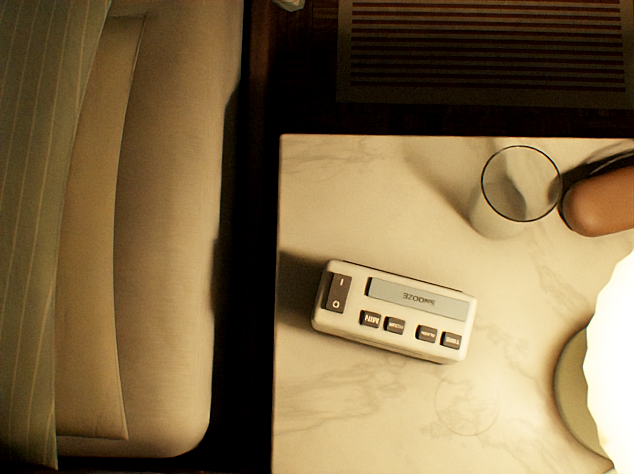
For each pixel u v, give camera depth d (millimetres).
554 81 1381
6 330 548
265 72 996
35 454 547
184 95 787
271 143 1093
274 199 1341
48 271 577
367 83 1383
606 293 489
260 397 961
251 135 976
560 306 732
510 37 1401
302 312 733
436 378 718
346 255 745
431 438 705
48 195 584
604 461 699
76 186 680
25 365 551
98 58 720
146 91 785
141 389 717
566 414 692
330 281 671
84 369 653
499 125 1369
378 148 770
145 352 725
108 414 658
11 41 596
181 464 836
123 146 772
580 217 717
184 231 757
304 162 767
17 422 543
